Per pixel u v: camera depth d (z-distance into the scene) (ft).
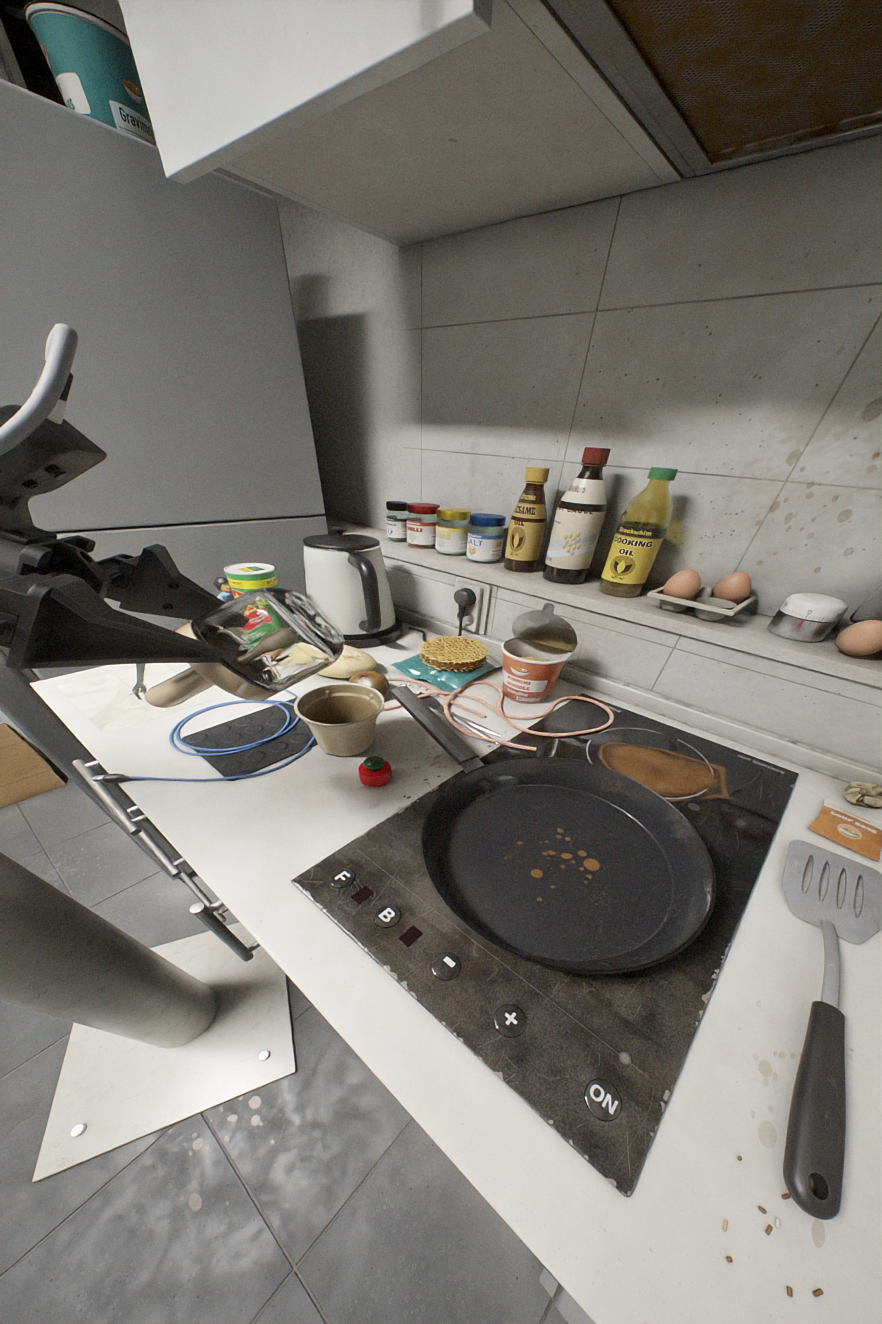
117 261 1.611
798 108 1.116
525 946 1.051
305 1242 2.115
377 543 2.293
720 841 1.400
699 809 1.522
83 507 1.920
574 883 1.213
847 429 1.497
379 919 1.096
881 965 1.095
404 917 1.109
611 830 1.393
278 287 1.982
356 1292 2.001
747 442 1.676
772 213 1.346
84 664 0.739
